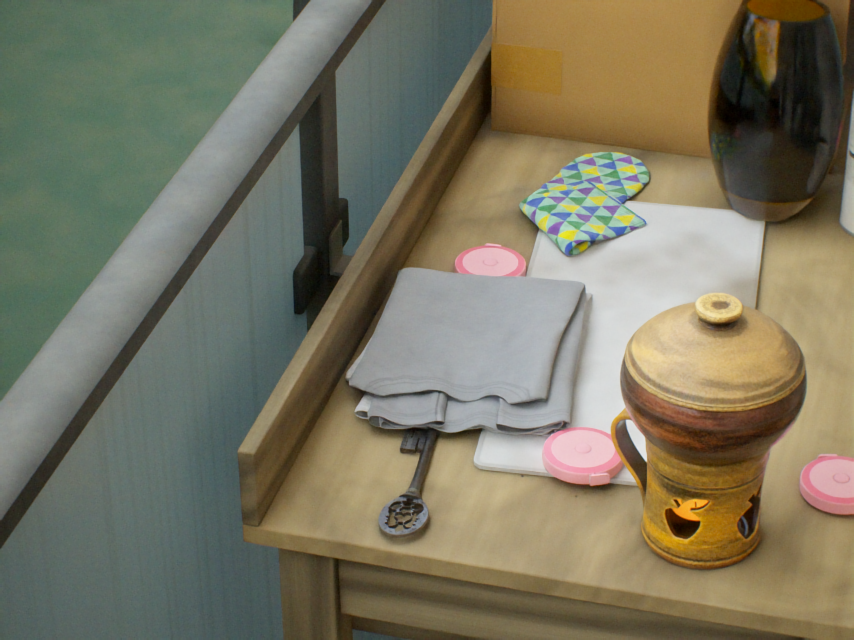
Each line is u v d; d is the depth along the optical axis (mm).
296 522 1670
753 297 1928
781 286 1952
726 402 1515
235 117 1711
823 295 1939
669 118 2139
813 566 1622
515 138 2185
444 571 1638
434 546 1645
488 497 1695
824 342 1876
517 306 1881
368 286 1873
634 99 2138
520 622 1685
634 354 1559
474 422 1753
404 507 1675
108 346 1446
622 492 1700
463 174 2123
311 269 1900
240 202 1647
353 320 1842
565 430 1741
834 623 1568
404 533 1645
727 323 1535
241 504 1657
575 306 1874
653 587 1604
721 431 1522
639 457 1660
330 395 1807
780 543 1646
